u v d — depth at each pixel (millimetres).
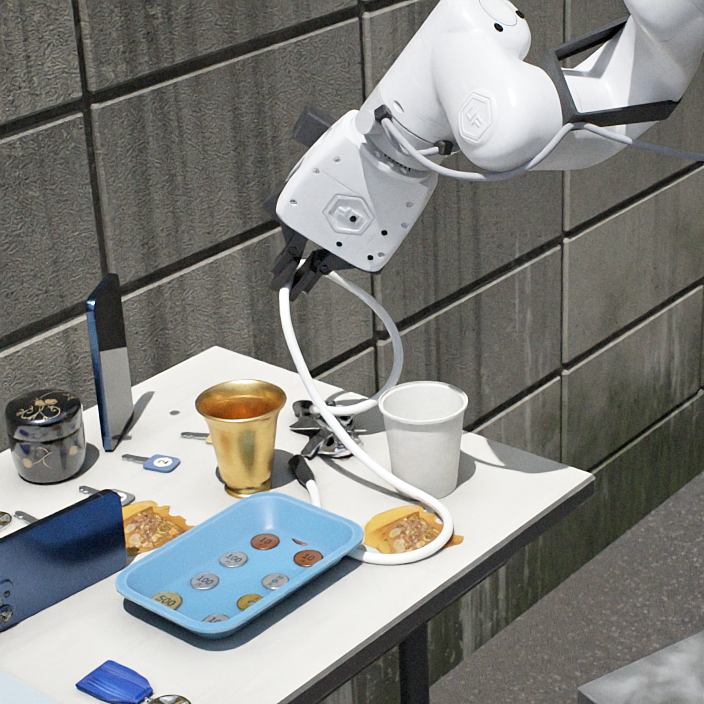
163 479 1446
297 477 1425
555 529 2478
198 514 1390
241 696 1165
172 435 1518
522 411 2323
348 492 1412
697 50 1121
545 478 1417
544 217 2242
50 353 1625
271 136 1791
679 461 2739
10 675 1192
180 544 1305
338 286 1942
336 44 1834
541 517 1367
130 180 1650
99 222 1641
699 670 1245
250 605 1258
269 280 1846
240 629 1238
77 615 1264
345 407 1483
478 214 2122
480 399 2233
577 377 2417
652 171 2434
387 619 1241
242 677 1184
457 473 1405
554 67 1192
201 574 1299
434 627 2288
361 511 1383
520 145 1174
